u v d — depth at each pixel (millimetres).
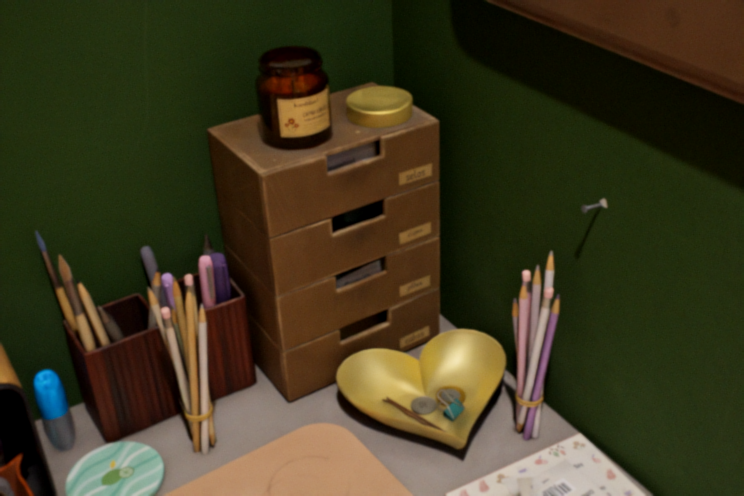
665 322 665
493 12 723
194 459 791
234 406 846
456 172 842
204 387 761
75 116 736
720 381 636
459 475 764
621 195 663
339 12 822
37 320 797
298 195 746
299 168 735
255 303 833
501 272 830
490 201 810
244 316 827
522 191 764
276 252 759
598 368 751
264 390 863
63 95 723
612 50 597
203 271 785
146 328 839
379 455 787
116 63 735
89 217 781
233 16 770
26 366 812
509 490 741
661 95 600
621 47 585
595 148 671
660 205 632
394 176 792
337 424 821
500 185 789
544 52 686
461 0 754
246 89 806
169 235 830
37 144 729
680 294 643
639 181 643
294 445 798
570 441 785
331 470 771
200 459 791
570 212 719
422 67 836
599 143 665
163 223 821
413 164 798
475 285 876
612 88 637
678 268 637
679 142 600
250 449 799
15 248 758
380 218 805
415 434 807
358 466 774
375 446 796
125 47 733
